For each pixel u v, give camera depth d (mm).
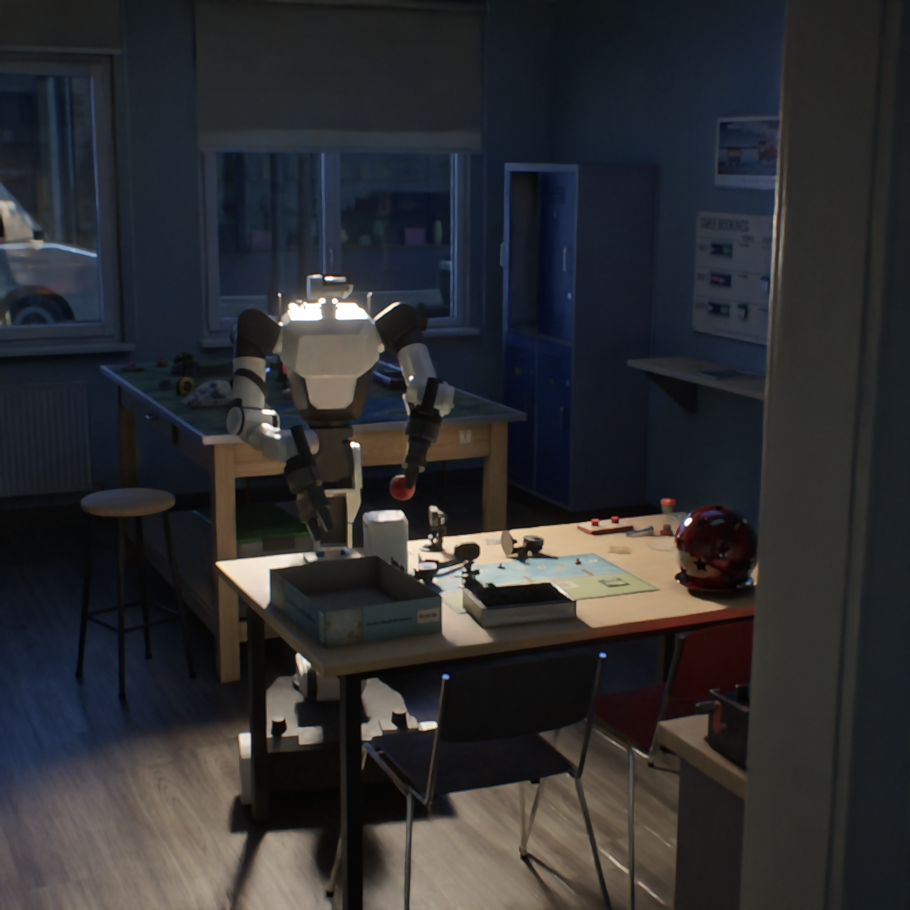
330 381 4135
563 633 3409
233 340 4195
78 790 4300
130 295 7315
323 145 7463
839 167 1619
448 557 4032
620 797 4280
